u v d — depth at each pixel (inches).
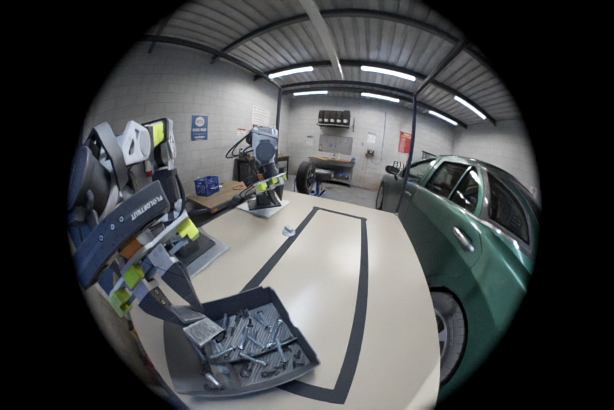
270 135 14.28
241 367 4.05
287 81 116.04
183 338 3.79
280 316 8.89
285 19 21.71
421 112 108.20
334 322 8.60
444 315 10.17
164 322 3.36
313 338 7.27
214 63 49.92
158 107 33.48
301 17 19.94
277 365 4.82
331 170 186.75
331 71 86.10
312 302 10.52
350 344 6.53
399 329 6.75
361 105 143.40
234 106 94.22
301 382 3.71
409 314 7.84
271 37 38.39
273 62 72.71
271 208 27.20
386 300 10.05
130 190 2.60
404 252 16.78
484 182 10.16
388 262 15.16
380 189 109.60
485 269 5.57
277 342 5.85
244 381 3.02
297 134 196.46
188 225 4.64
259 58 63.40
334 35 35.88
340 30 29.34
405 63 40.68
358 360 5.08
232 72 70.75
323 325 8.37
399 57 37.07
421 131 121.28
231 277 11.89
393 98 99.02
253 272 13.09
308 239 19.53
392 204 69.65
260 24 23.74
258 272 13.20
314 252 17.05
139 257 2.21
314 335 7.52
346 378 3.78
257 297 8.99
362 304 10.06
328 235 20.75
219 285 10.60
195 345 3.96
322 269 14.43
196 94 55.13
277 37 39.14
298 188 92.72
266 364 4.57
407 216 45.97
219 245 15.49
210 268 12.23
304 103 171.04
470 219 12.97
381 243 19.09
